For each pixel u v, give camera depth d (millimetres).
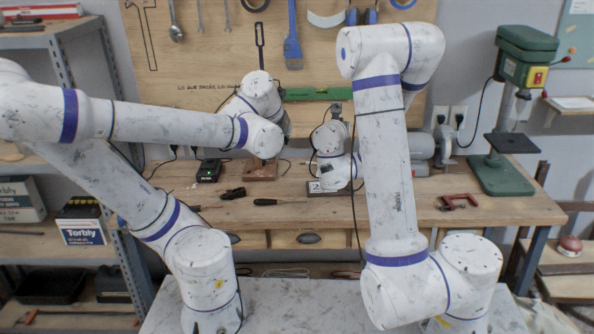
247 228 1594
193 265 1031
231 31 1650
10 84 722
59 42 1377
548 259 1978
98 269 2431
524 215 1558
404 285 962
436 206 1626
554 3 1640
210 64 1763
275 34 1695
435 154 1839
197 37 1706
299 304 1270
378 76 930
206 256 1056
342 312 1239
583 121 1899
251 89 1187
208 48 1728
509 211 1583
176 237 1146
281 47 1722
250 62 1756
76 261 1869
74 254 1880
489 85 1820
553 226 2214
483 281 995
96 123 815
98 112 816
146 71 1782
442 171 1861
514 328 1168
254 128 1073
